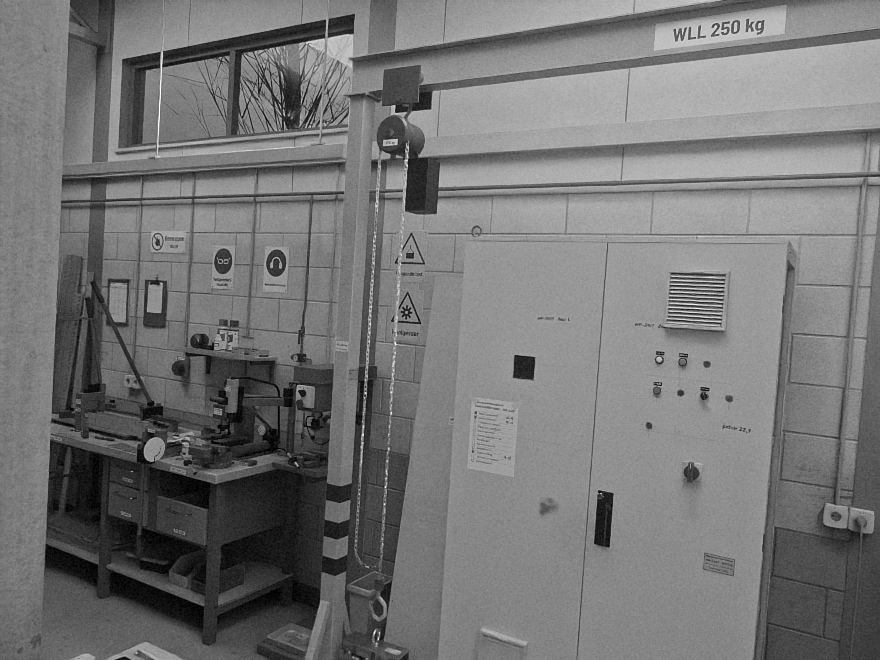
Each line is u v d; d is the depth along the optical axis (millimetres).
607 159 3194
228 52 4553
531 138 3322
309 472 3365
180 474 3596
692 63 3006
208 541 3547
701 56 2283
